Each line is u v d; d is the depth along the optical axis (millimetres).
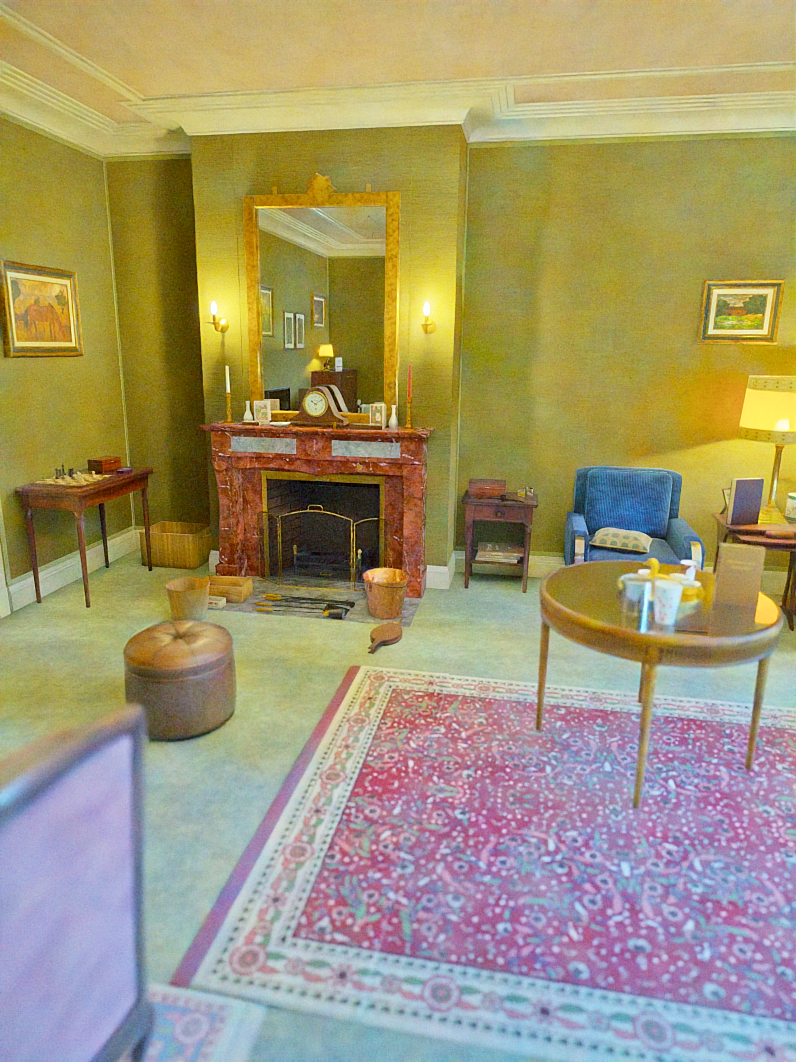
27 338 4261
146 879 2159
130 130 4630
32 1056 1132
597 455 4783
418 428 4492
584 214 4445
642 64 3507
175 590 4249
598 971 1852
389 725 3038
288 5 2944
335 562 4980
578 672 3575
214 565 5060
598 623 2430
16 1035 1086
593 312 4572
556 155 4395
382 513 4679
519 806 2514
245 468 4791
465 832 2376
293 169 4326
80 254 4739
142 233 5004
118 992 1355
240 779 2661
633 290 4497
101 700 3233
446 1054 1638
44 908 1111
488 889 2127
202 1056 1618
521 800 2547
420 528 4542
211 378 4747
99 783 1208
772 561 4734
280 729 3010
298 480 5160
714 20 3028
